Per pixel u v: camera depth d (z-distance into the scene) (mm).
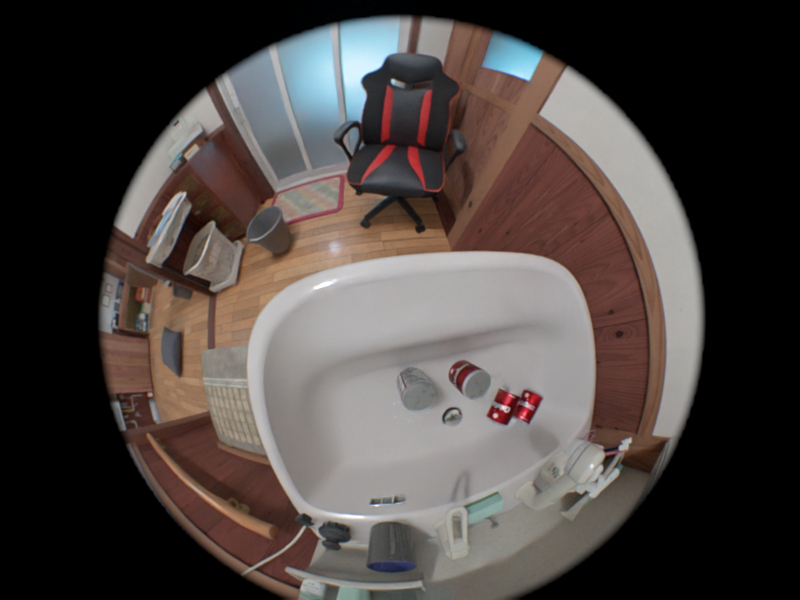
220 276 796
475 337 342
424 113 495
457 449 340
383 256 1065
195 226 551
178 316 829
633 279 122
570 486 77
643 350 100
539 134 191
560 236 316
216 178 416
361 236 1080
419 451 349
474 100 370
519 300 290
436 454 338
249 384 189
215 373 462
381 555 80
